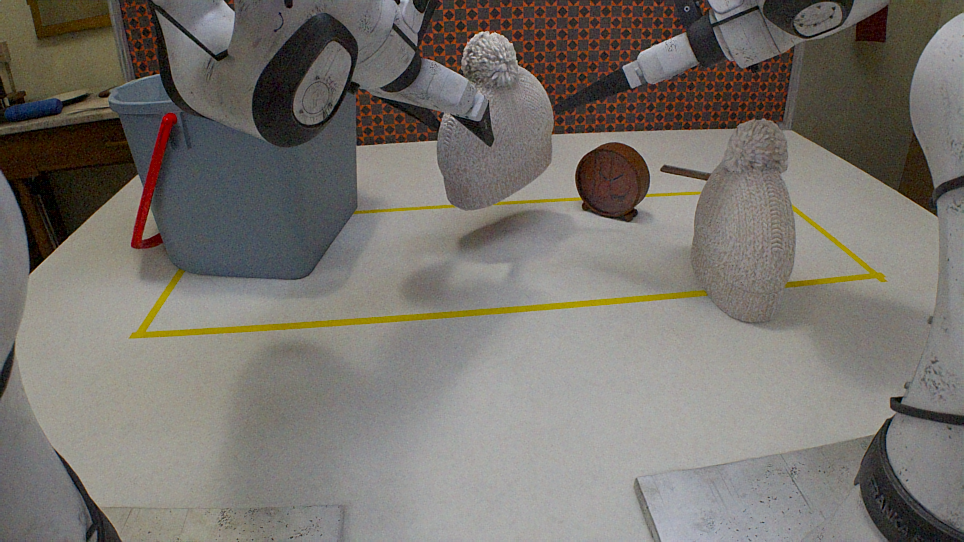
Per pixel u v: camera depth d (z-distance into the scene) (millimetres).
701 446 498
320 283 776
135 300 751
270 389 589
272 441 523
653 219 915
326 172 811
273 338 668
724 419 525
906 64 1960
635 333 653
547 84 1274
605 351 627
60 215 2007
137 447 513
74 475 261
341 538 426
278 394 582
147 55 1160
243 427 540
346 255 844
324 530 422
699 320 668
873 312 660
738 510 418
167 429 536
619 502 451
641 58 588
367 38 482
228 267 789
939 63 242
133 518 425
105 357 638
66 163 1572
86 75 1792
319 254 824
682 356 612
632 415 538
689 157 1174
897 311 658
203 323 699
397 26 499
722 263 662
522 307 709
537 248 842
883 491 276
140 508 434
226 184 717
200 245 775
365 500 463
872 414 509
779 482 437
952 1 1787
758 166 622
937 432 242
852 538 299
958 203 232
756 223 611
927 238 828
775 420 517
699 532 404
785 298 700
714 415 530
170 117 655
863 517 296
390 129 1297
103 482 472
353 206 966
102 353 645
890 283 716
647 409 544
